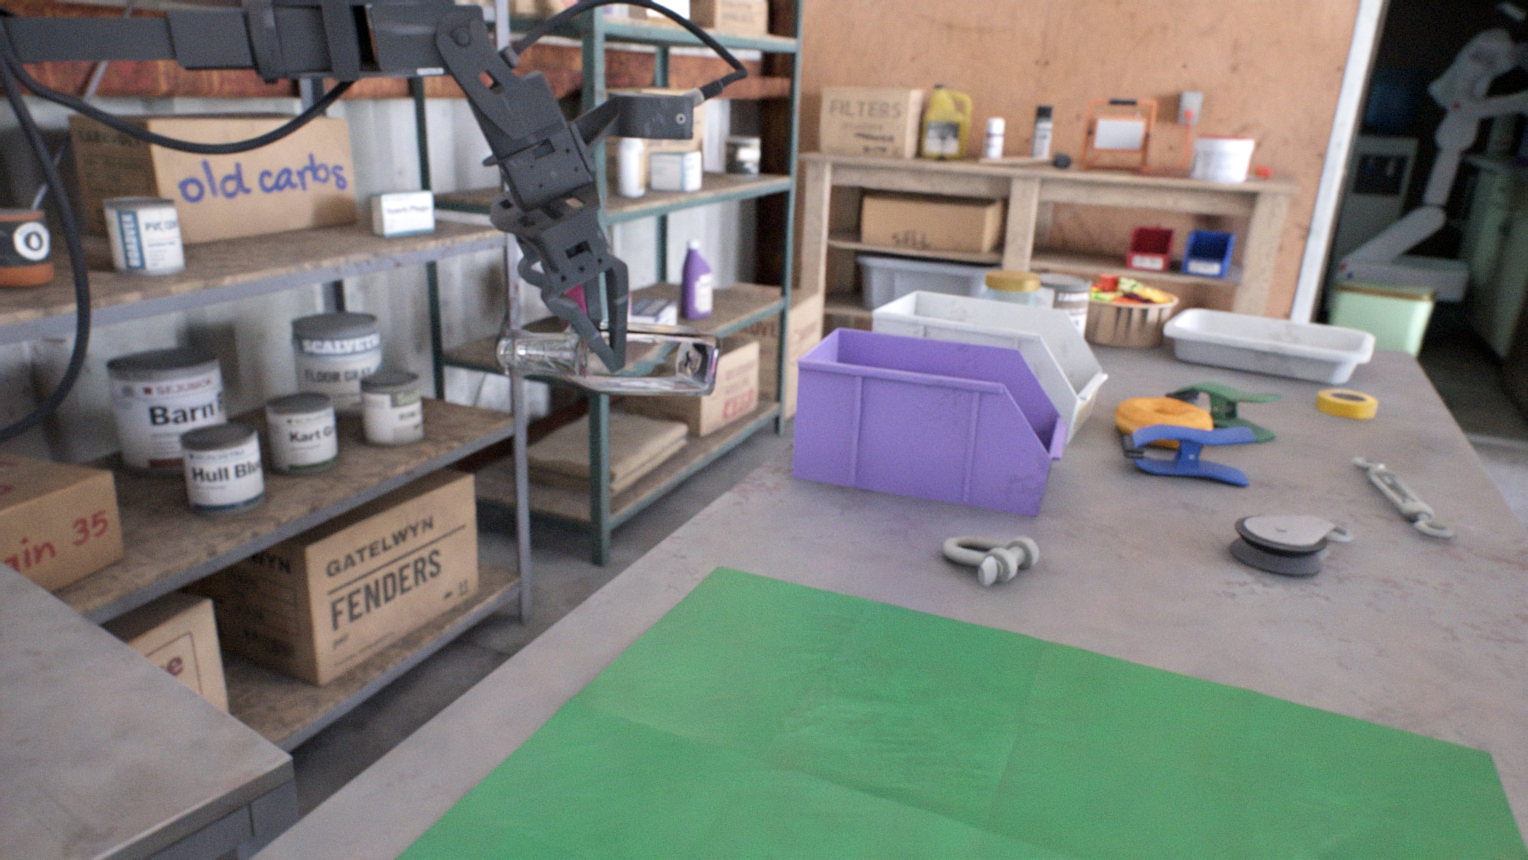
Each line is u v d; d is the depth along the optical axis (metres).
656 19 2.634
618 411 3.482
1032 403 1.050
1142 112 4.055
